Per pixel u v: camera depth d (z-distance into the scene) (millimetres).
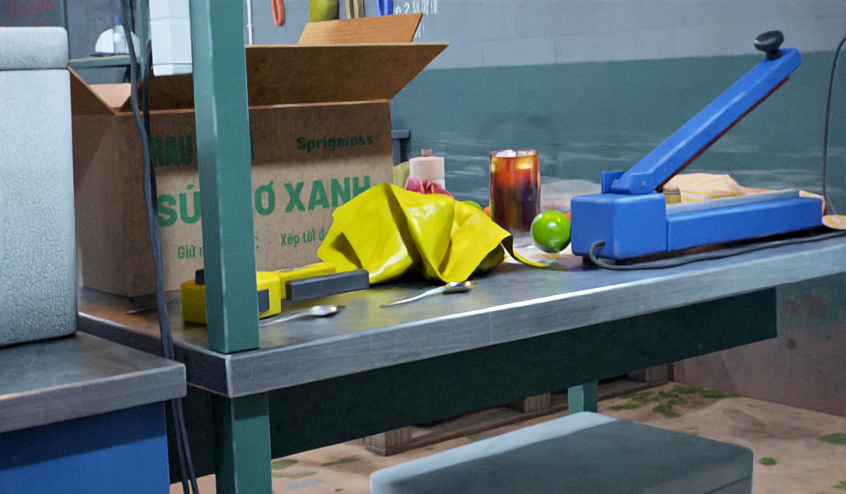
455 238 1576
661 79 4341
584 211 1622
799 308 3998
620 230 1587
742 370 4195
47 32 1228
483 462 2005
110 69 7624
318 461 3655
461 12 5108
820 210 1839
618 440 2098
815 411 3993
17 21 8658
